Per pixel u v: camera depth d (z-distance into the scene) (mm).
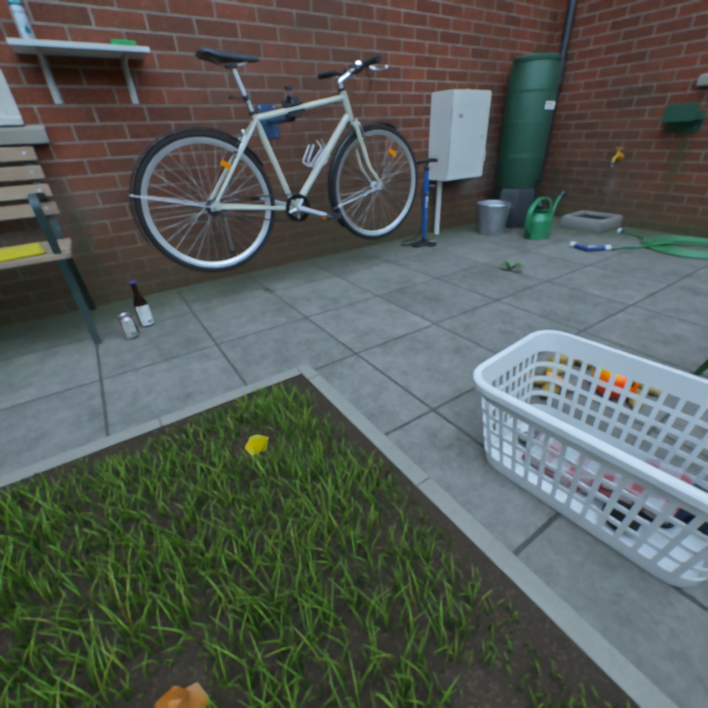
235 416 1167
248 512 902
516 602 708
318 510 899
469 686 604
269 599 731
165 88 1895
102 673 640
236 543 818
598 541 809
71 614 723
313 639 661
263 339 1683
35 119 1686
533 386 1298
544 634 662
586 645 644
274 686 595
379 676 594
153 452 1090
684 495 595
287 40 2107
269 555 802
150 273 2202
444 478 971
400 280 2278
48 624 709
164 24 1796
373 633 618
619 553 785
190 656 656
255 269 2552
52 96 1686
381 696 573
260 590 746
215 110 2052
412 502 907
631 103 2916
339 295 2105
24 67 1605
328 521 823
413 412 1204
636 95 2876
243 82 2072
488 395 845
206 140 1763
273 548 783
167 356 1585
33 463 1079
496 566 769
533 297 1971
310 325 1787
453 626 678
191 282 2352
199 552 781
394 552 786
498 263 2488
